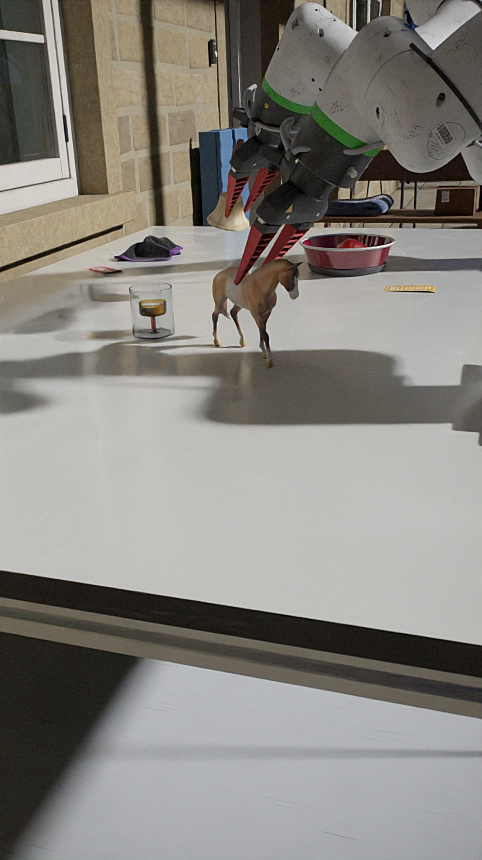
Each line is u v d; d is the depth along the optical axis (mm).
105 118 2420
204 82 3233
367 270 1709
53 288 1712
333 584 632
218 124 3429
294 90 1283
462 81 831
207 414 987
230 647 652
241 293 1152
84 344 1298
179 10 2926
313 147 1006
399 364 1143
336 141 991
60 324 1424
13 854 1007
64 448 904
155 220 2862
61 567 670
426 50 899
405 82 865
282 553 678
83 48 2337
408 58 885
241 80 4360
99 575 657
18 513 763
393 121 869
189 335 1326
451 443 878
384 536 698
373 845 1000
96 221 2328
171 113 2929
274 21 4217
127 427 957
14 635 1427
